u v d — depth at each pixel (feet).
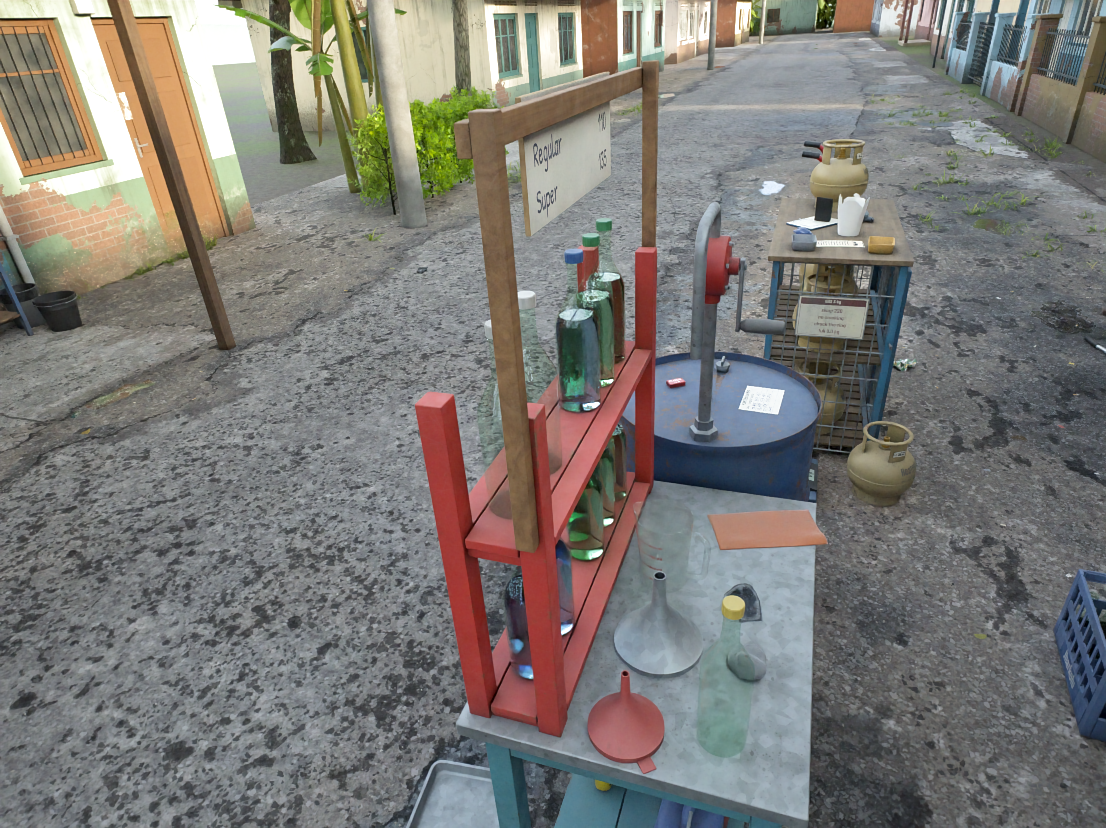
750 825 3.715
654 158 4.569
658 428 6.042
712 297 5.215
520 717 3.867
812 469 9.881
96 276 20.292
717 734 3.794
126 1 12.400
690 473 5.819
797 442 5.807
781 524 5.303
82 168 19.533
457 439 3.142
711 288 5.069
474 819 5.977
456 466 3.164
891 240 9.101
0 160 17.553
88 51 19.345
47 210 18.768
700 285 4.526
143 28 21.100
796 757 3.650
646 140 4.531
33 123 18.460
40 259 18.739
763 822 3.664
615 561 4.889
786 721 3.839
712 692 4.031
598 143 3.841
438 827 5.934
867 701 6.778
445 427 3.015
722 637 4.383
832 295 9.738
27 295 17.320
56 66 18.851
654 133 4.494
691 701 3.987
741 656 4.105
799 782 3.531
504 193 2.348
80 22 19.048
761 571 4.881
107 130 20.123
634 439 6.081
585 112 3.563
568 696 3.928
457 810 6.055
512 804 4.394
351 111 28.606
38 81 18.460
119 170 20.612
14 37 17.794
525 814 4.583
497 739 3.888
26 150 18.371
